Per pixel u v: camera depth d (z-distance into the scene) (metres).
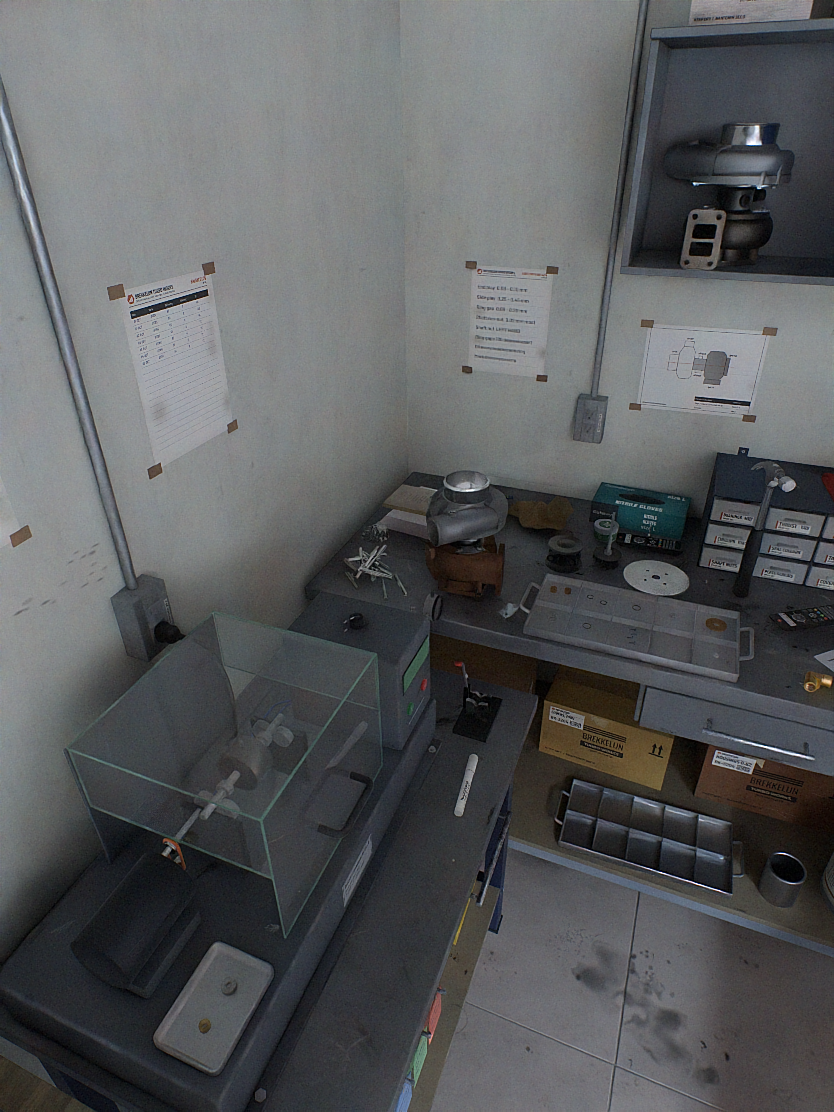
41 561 0.960
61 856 1.103
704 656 1.417
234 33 1.115
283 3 1.213
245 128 1.183
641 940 1.824
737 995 1.707
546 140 1.618
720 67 1.427
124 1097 0.874
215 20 1.071
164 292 1.078
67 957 0.924
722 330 1.673
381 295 1.794
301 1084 0.883
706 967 1.764
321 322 1.539
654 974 1.751
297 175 1.349
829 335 1.595
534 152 1.639
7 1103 0.787
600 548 1.711
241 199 1.208
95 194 0.929
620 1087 1.548
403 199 1.806
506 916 1.884
